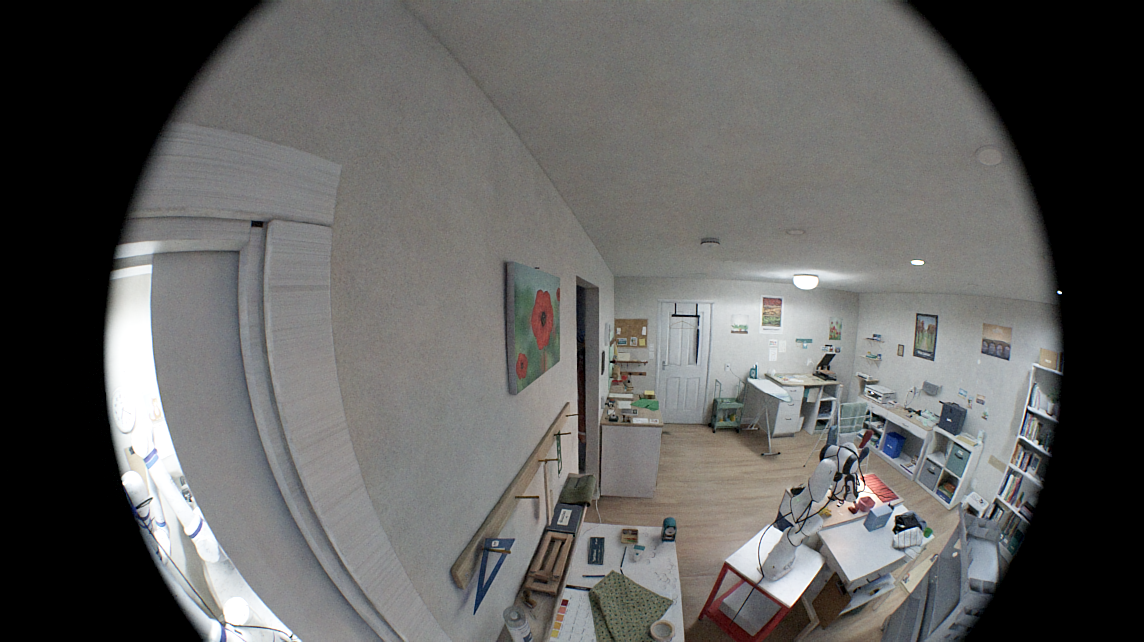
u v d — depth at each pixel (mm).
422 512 317
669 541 1240
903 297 2398
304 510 146
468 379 463
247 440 122
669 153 661
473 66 308
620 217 1316
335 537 162
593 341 2411
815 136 406
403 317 306
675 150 640
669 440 3914
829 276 2444
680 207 1114
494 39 251
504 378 608
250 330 116
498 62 310
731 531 1999
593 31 251
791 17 124
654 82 374
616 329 4390
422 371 345
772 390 3301
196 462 60
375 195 232
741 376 4172
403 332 308
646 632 711
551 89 406
